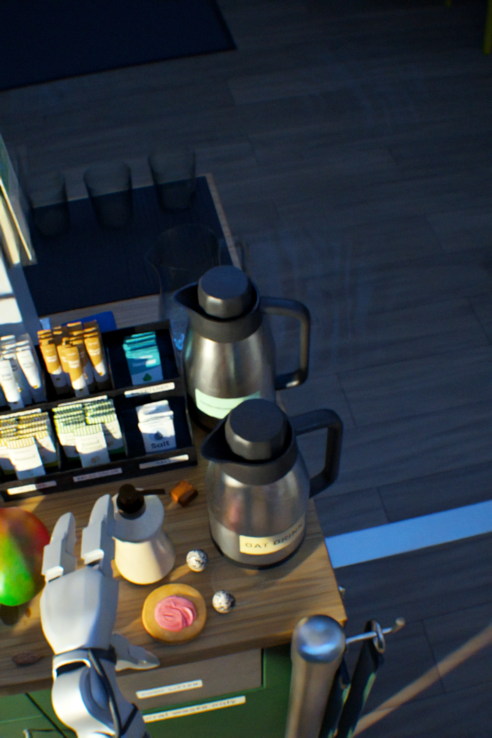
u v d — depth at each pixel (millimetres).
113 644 847
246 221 2666
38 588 989
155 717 1244
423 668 1824
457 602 1905
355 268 2519
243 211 2693
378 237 2588
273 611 999
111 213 1406
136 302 1294
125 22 3425
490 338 2335
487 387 2241
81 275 1330
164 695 1173
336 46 3221
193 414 1147
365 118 2937
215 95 3071
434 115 2928
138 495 910
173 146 2911
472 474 2094
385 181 2735
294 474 908
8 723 1152
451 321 2379
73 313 1291
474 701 1768
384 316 2406
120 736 769
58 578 859
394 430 2186
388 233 2595
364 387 2270
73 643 807
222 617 1000
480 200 2659
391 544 2002
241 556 1006
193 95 3081
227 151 2874
